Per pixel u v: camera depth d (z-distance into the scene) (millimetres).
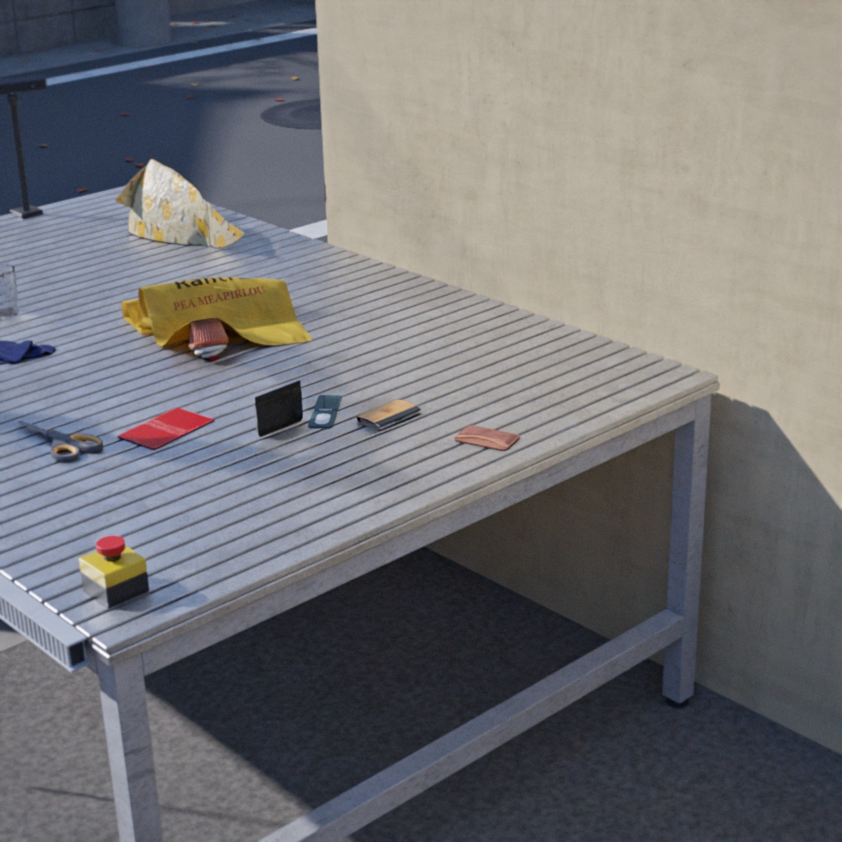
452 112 3232
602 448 2684
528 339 3046
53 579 2231
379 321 3140
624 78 2868
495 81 3114
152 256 3553
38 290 3360
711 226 2823
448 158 3283
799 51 2576
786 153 2656
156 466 2568
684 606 3016
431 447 2599
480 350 2986
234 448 2616
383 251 3534
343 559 2314
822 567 2869
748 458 2923
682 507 2941
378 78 3370
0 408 2787
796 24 2564
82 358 2996
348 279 3376
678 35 2748
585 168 3006
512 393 2798
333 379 2873
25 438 2679
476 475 2500
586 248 3068
